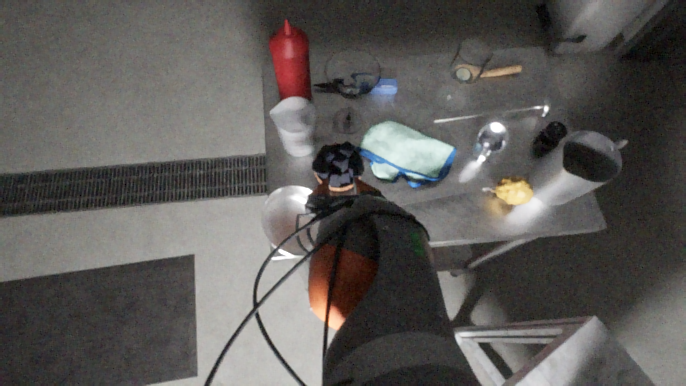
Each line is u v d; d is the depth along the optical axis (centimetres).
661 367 156.9
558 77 205.0
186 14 213.7
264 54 205.7
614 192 182.9
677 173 187.1
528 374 72.1
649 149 191.3
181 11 214.4
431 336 31.8
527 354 157.4
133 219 172.9
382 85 92.4
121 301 160.3
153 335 156.0
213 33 209.7
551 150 88.0
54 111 190.8
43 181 179.7
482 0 222.3
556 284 167.4
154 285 162.8
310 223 48.4
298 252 77.9
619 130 194.6
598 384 71.8
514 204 81.9
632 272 170.0
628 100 200.9
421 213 84.1
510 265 169.8
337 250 43.8
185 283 163.4
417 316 33.6
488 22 216.8
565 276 168.7
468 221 83.7
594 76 205.7
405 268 37.6
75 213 173.3
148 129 188.7
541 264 170.2
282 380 151.9
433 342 31.2
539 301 164.7
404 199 80.4
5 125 187.5
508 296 165.1
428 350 30.2
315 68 96.6
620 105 199.8
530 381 71.7
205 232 171.6
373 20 215.4
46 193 176.2
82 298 160.3
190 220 173.4
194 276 164.8
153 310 159.3
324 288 44.0
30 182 178.8
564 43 201.9
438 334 32.7
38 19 210.0
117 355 153.2
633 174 186.4
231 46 207.0
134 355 153.4
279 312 160.7
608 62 209.1
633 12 183.8
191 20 212.4
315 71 96.3
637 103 200.4
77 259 166.3
